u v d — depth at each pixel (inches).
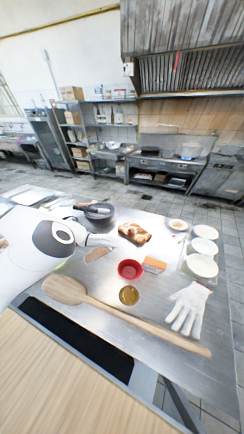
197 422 14.36
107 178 120.19
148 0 36.51
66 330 30.41
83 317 16.92
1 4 65.02
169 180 101.00
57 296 18.25
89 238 13.25
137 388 26.05
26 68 83.78
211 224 70.98
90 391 13.64
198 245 25.43
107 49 63.81
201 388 12.56
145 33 41.12
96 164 128.73
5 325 17.88
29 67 82.69
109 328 16.05
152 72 59.55
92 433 11.86
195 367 13.59
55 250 7.43
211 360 13.97
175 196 94.41
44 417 12.49
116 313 16.49
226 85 57.12
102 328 16.06
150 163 83.16
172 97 68.92
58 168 138.96
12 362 15.24
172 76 59.01
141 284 20.12
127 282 20.36
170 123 78.51
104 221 28.28
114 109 83.76
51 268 8.11
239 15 33.50
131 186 107.22
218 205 85.23
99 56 66.82
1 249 23.99
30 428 12.06
